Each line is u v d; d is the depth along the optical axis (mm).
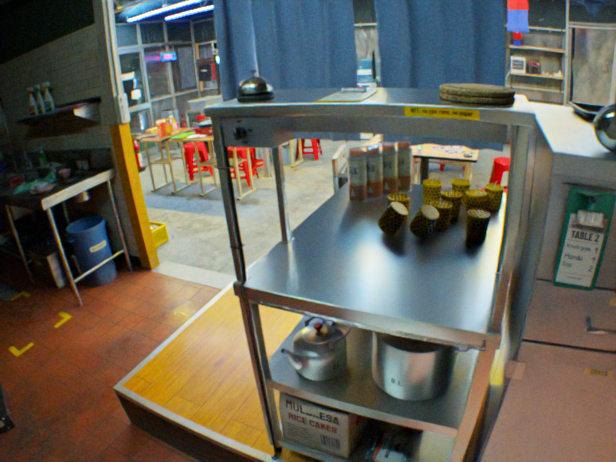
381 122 788
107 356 2246
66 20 2526
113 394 1955
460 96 663
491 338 770
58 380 2033
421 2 1543
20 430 1664
